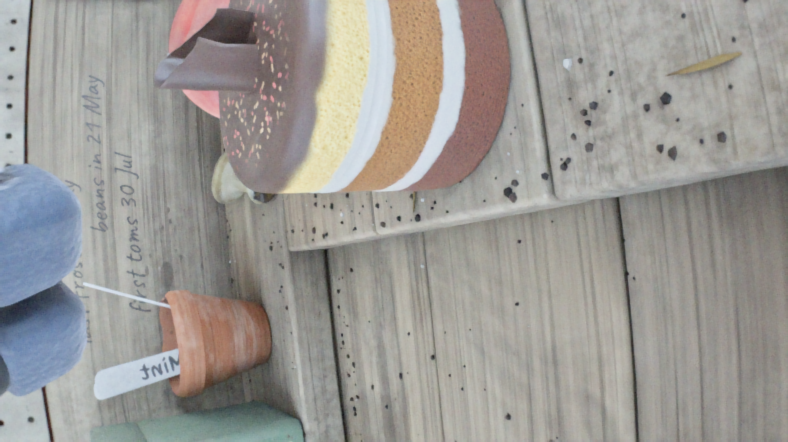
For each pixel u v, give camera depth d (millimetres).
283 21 156
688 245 166
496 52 182
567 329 211
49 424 425
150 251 443
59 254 70
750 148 120
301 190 187
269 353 398
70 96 419
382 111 165
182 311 358
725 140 125
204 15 239
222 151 475
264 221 395
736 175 151
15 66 405
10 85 402
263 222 397
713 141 128
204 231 469
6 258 63
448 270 271
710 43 126
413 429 304
